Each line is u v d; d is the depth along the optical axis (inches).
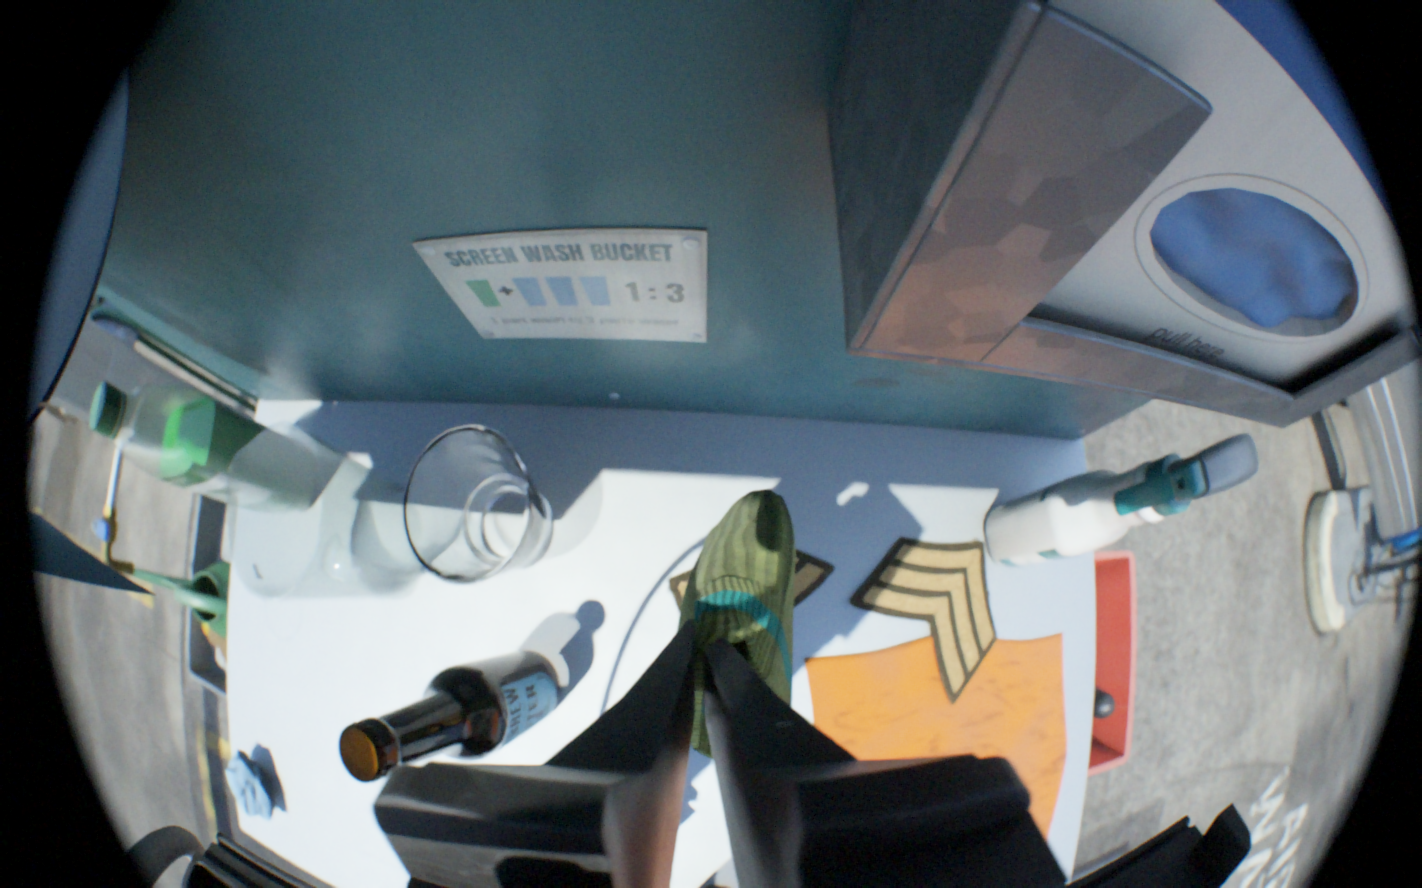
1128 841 42.89
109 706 35.96
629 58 4.94
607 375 14.02
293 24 3.19
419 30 4.02
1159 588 52.11
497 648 14.52
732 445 16.45
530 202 7.37
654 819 2.55
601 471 16.07
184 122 3.53
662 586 15.28
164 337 9.61
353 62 4.13
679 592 15.17
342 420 16.10
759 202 7.44
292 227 6.86
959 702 14.58
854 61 4.30
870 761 2.32
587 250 8.57
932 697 14.62
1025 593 15.57
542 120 5.78
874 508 16.12
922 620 15.08
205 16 2.24
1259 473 57.62
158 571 45.30
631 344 12.23
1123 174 2.18
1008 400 14.01
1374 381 2.86
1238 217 2.55
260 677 13.31
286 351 11.84
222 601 21.84
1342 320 2.76
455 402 16.28
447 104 5.23
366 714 13.54
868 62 3.83
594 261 8.89
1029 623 15.31
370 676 13.90
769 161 6.59
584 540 15.51
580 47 4.73
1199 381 4.39
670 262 8.93
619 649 14.74
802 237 8.20
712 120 5.92
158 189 4.40
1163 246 3.25
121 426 6.83
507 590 15.00
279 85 3.95
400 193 6.72
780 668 4.85
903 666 14.83
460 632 14.56
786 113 5.74
